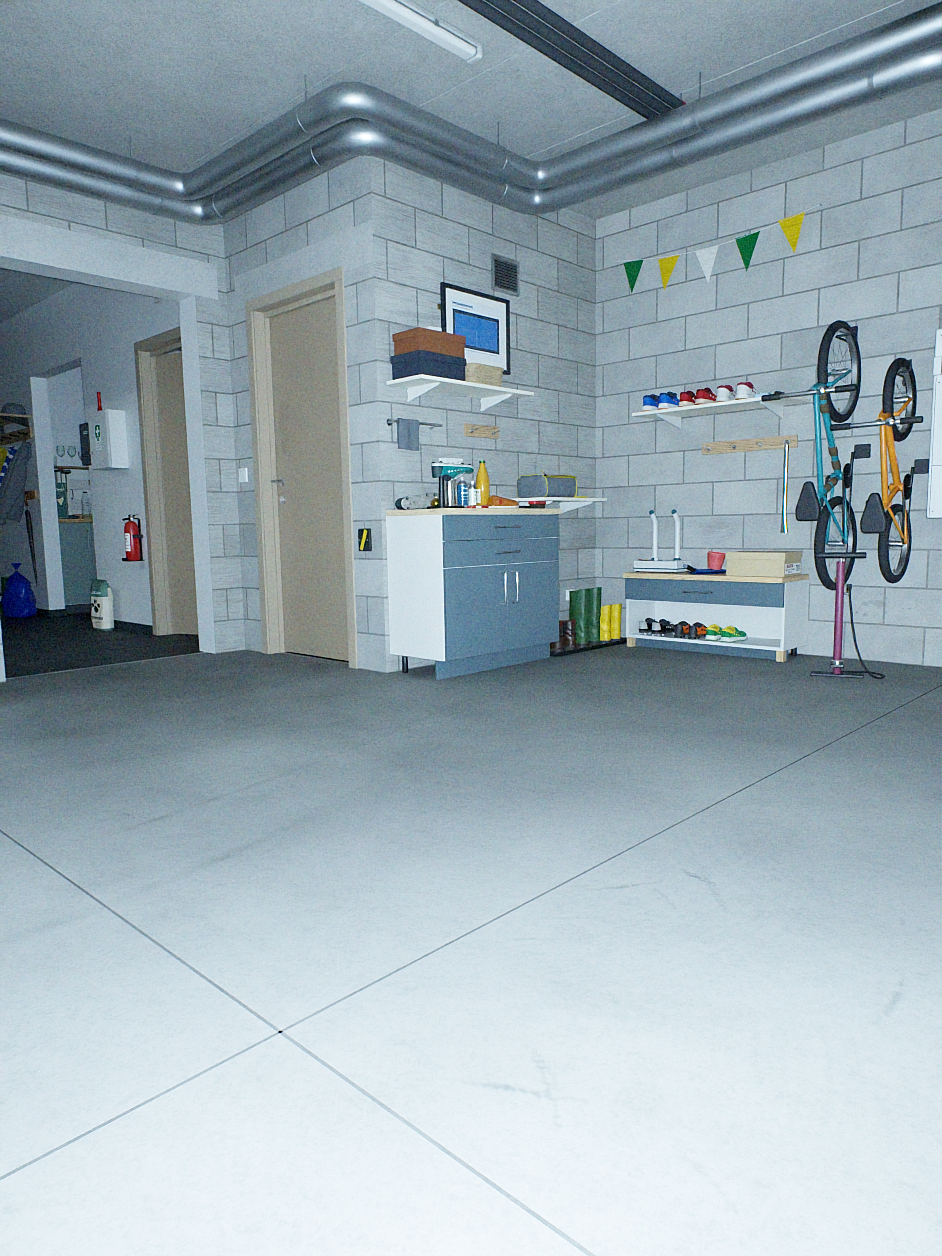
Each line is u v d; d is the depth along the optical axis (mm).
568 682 4029
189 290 4886
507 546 4354
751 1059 1182
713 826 2089
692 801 2279
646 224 5145
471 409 4694
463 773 2576
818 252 4461
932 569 4237
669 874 1809
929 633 4277
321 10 3161
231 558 5217
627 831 2066
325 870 1863
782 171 4547
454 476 4196
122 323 6048
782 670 4246
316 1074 1167
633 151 3875
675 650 4975
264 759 2774
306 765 2695
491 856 1925
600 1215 920
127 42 3344
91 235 4471
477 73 3620
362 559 4420
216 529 5128
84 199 4432
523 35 3216
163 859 1943
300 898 1724
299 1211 933
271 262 4703
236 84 3674
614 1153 1010
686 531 5171
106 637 6090
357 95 3415
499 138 4232
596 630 5130
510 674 4274
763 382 4740
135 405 6040
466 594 4156
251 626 5255
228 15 3181
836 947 1487
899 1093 1107
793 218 4500
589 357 5451
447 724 3218
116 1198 956
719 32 3350
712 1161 995
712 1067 1166
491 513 4216
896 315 4231
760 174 4631
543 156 4448
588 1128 1053
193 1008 1334
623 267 5286
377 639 4402
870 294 4305
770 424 4737
